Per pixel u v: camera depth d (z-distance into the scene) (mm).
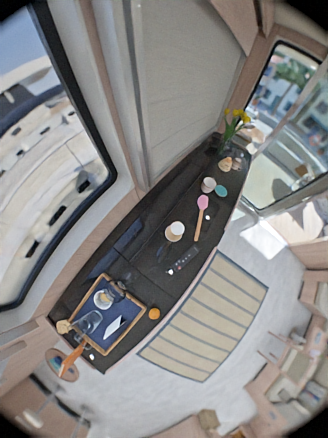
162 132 328
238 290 1105
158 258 454
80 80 98
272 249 1279
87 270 453
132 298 398
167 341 900
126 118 180
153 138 317
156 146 359
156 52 92
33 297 259
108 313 379
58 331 281
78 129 2370
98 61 68
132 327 366
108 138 243
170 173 655
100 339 324
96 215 397
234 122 451
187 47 100
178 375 672
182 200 587
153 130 289
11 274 1061
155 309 379
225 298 1080
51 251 328
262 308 972
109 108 157
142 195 577
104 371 248
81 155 1829
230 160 598
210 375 632
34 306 245
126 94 126
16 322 157
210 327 950
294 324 735
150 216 554
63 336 305
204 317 1007
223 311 1019
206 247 499
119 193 431
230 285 1137
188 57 129
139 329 363
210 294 1111
